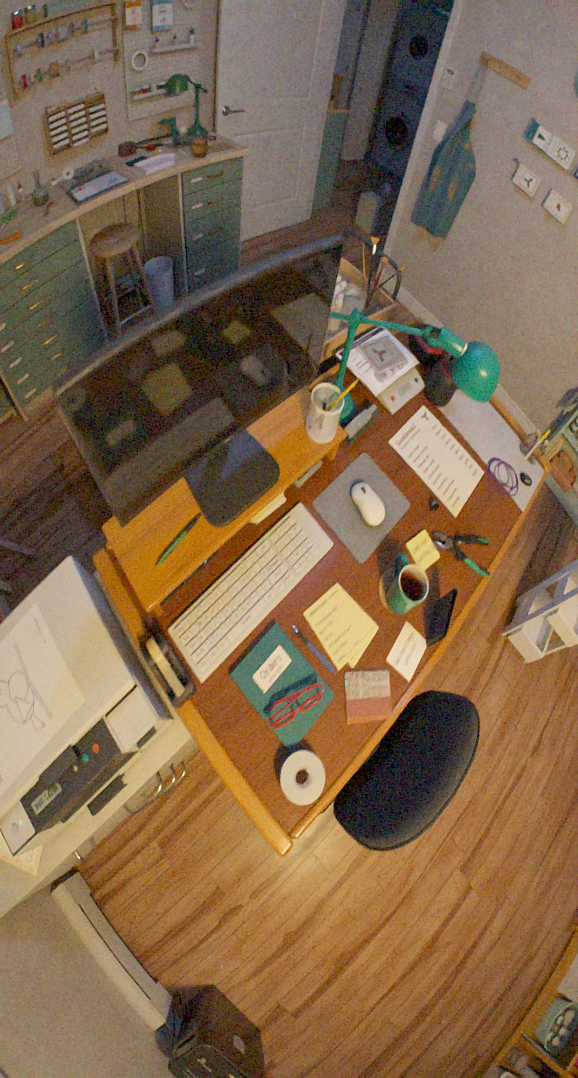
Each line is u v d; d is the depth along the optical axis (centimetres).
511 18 78.8
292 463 87.9
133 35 95.4
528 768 152.2
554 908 126.6
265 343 61.9
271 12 117.1
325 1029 100.0
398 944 118.0
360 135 340.6
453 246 197.4
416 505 101.2
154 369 47.0
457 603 93.2
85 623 65.1
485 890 129.4
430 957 116.4
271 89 163.7
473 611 176.2
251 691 76.7
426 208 184.9
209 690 76.7
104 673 62.8
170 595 80.4
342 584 89.9
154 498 67.4
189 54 123.3
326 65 165.5
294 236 267.5
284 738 74.4
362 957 114.7
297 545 89.6
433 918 123.4
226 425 70.3
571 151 105.6
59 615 64.5
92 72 99.3
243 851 125.4
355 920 120.6
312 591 88.1
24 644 60.9
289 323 62.8
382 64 264.1
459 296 215.8
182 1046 69.1
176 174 144.2
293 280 55.2
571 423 191.9
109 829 102.7
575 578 146.7
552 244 147.3
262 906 118.4
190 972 102.8
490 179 152.0
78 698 60.1
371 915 122.0
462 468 109.1
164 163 134.1
